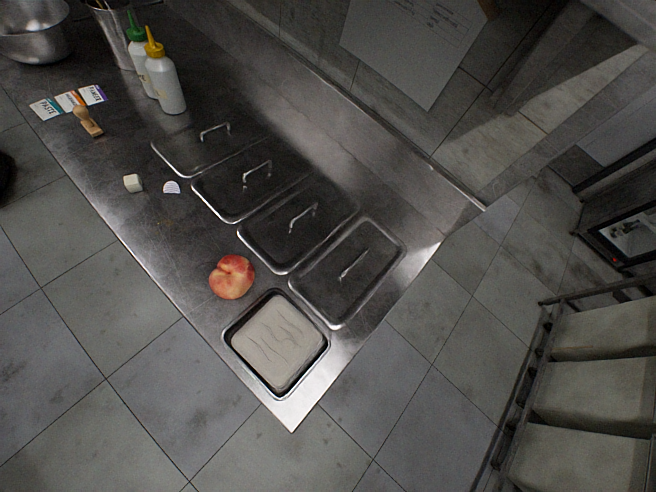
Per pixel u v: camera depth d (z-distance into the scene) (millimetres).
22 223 1233
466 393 1408
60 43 634
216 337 496
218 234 586
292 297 565
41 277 1157
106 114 654
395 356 1407
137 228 548
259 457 1078
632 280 1278
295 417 470
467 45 448
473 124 531
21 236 1207
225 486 1007
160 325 1204
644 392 911
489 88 470
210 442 1060
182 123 698
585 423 1094
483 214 2062
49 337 1069
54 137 590
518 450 1170
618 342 1156
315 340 474
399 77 567
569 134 429
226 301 529
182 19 909
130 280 1254
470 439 1307
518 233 2070
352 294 601
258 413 1148
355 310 582
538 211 2263
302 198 683
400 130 659
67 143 592
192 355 1184
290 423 464
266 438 1114
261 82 848
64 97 644
